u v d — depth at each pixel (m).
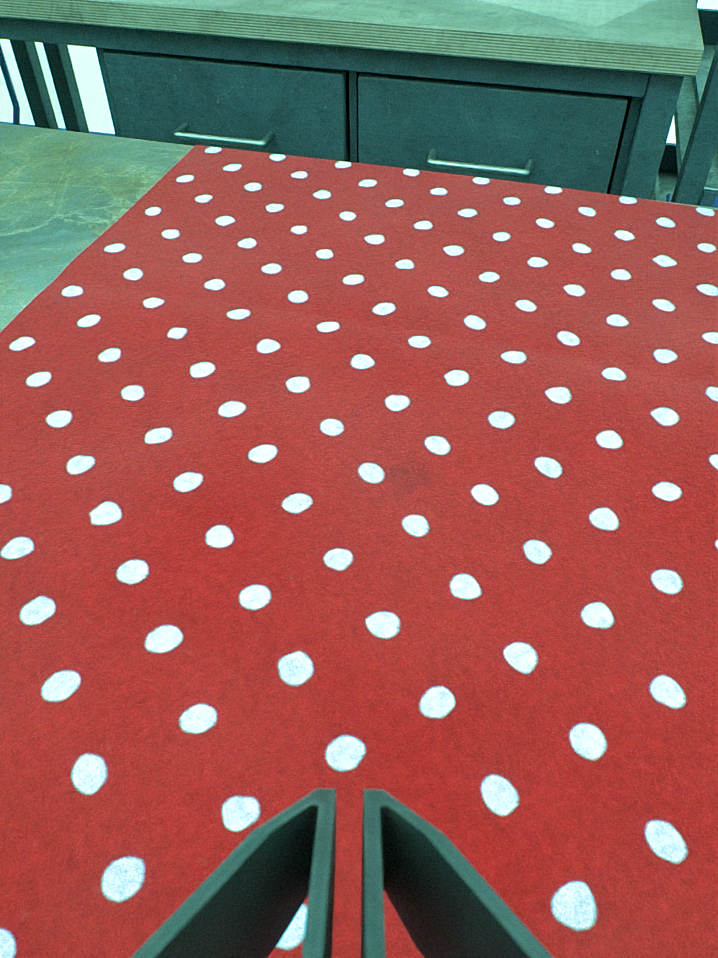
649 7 0.897
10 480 0.467
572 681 0.373
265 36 0.894
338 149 0.991
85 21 0.931
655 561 0.426
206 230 0.685
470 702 0.365
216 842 0.321
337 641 0.388
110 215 0.710
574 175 0.942
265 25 0.885
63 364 0.547
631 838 0.323
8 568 0.419
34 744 0.350
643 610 0.403
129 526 0.442
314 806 0.112
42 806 0.331
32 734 0.354
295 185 0.748
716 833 0.325
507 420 0.507
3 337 0.569
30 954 0.292
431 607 0.404
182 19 0.903
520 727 0.357
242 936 0.104
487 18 0.863
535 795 0.335
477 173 0.969
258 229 0.686
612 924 0.300
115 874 0.312
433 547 0.432
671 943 0.296
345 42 0.877
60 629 0.393
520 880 0.311
